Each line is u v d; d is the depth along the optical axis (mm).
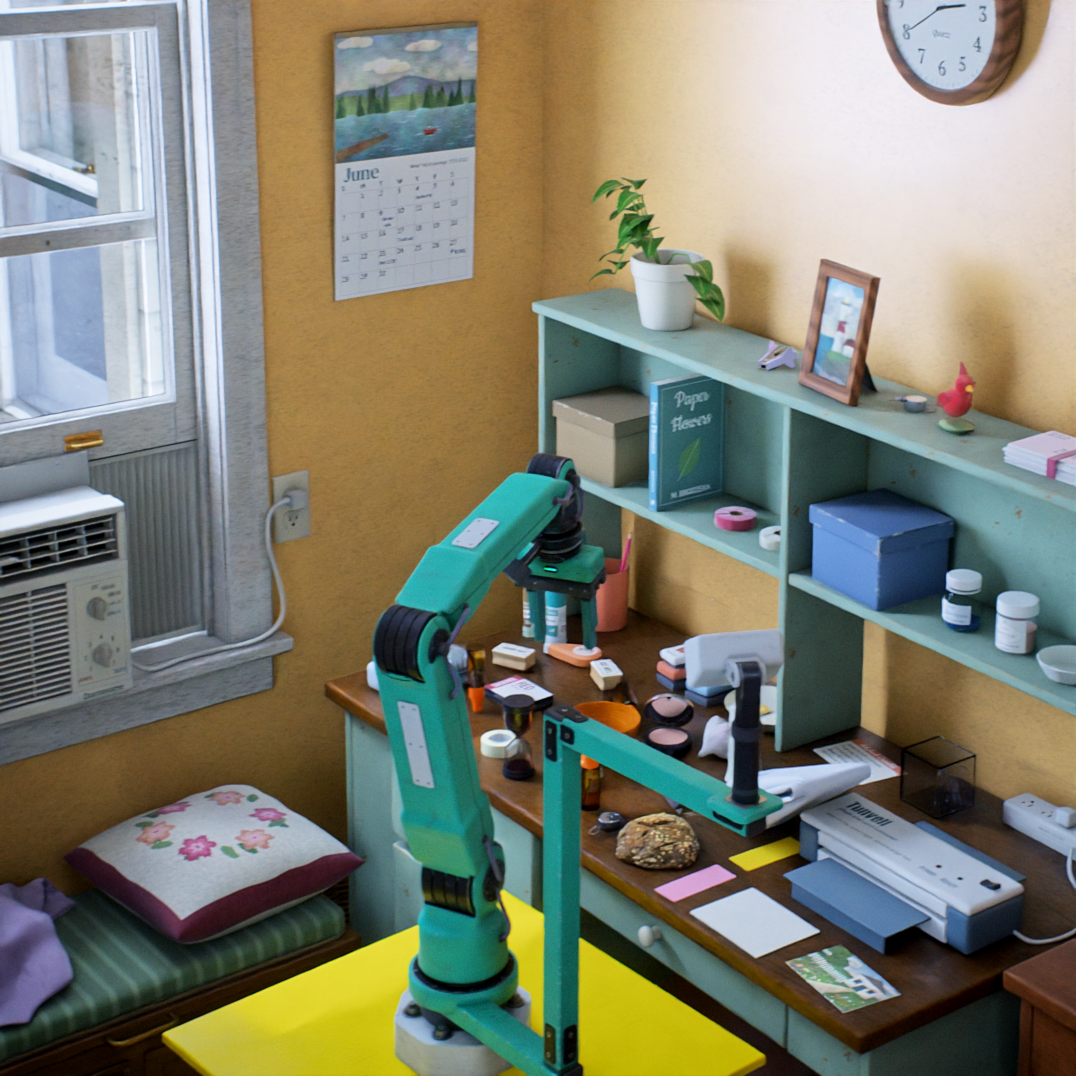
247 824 3722
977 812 3387
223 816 3746
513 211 4151
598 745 2552
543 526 2872
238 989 3602
